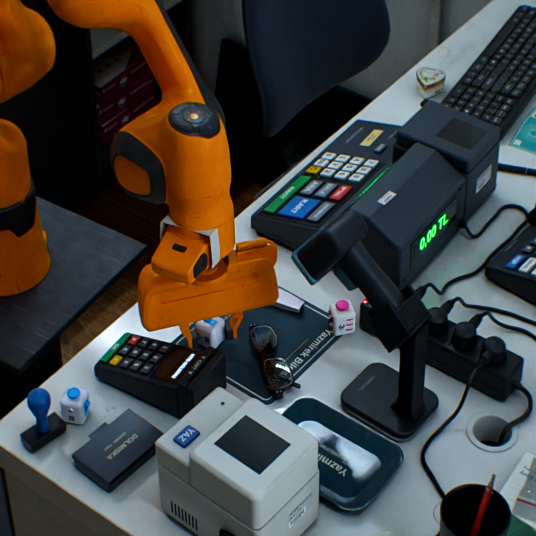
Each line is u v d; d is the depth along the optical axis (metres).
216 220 1.783
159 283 1.830
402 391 1.793
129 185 1.804
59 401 1.860
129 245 2.272
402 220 1.981
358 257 1.742
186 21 3.526
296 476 1.609
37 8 3.037
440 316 1.882
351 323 1.945
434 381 1.886
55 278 2.210
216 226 1.786
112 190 3.541
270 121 2.599
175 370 1.832
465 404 1.852
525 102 2.385
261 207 2.124
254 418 1.648
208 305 1.877
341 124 3.343
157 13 1.804
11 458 1.796
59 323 2.130
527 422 1.827
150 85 3.599
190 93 1.844
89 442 1.777
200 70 3.637
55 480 1.754
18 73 2.005
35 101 3.143
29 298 2.174
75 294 2.181
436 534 1.686
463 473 1.760
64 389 1.878
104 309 3.196
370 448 1.786
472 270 2.062
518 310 1.994
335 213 2.063
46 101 3.176
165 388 1.815
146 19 1.794
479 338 1.884
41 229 2.226
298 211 2.079
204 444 1.617
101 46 3.279
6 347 2.090
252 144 3.527
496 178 2.186
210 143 1.726
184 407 1.814
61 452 1.791
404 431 1.793
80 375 1.898
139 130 1.781
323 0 2.683
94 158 3.404
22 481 1.807
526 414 1.823
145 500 1.729
